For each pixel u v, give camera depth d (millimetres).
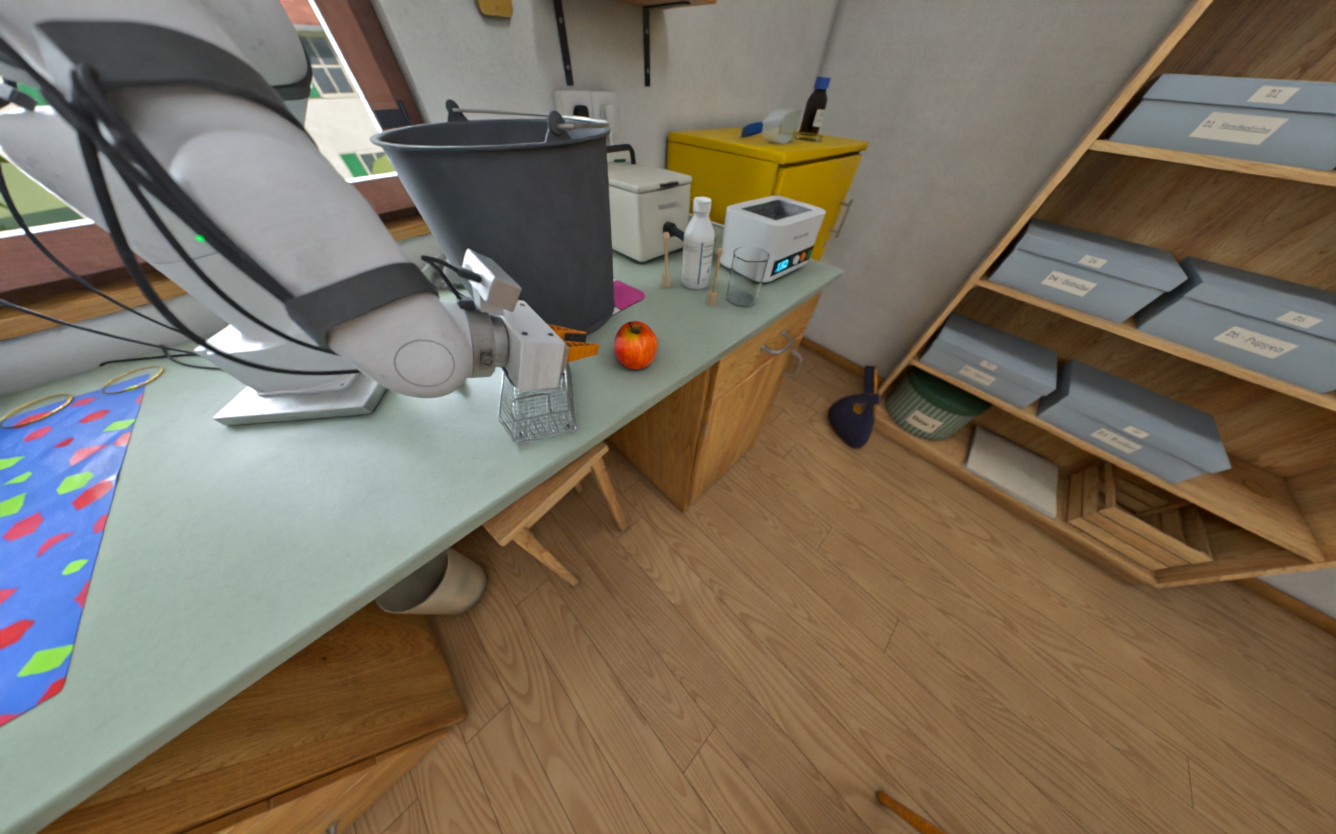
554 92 661
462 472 345
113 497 305
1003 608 1033
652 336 434
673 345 511
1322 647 957
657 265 712
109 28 111
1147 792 743
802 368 1860
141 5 116
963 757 789
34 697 202
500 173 299
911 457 1454
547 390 434
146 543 277
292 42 206
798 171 786
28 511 288
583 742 796
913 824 626
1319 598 970
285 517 301
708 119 985
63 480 314
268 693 457
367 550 285
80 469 324
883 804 719
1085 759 785
